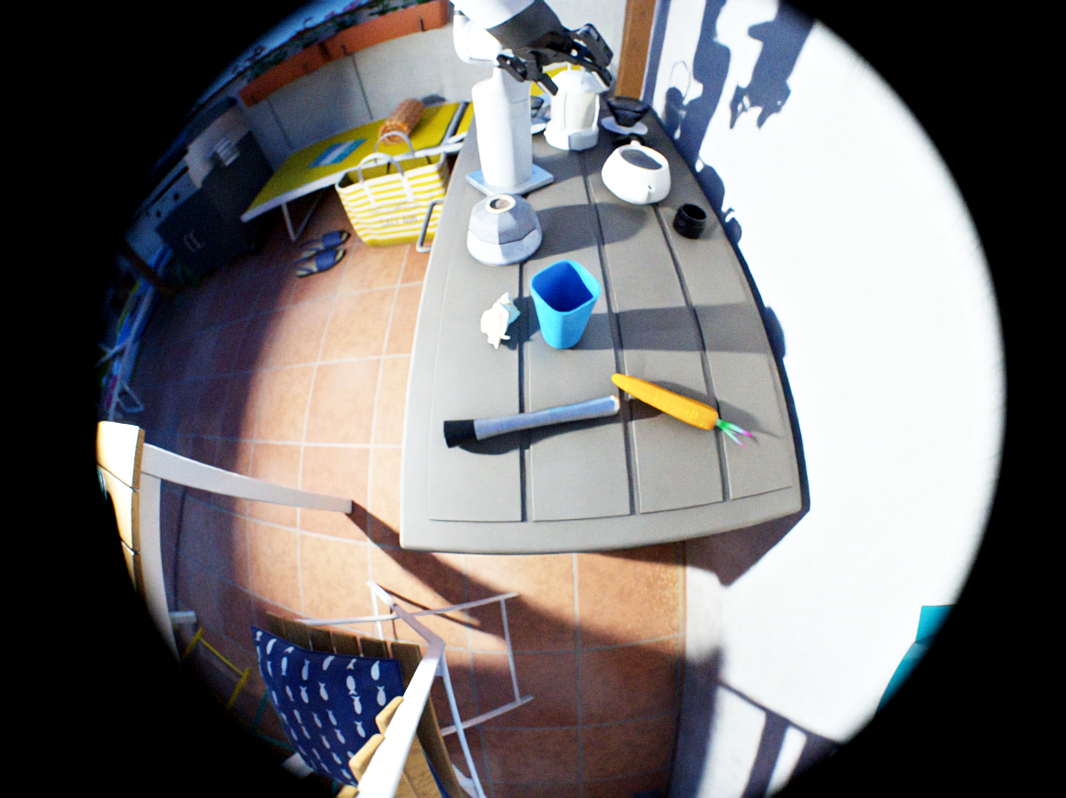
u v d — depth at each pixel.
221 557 0.727
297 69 0.638
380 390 0.984
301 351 1.039
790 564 0.384
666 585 0.788
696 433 0.388
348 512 0.821
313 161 1.068
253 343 1.059
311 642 0.337
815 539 0.338
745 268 0.522
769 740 0.243
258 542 0.777
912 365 0.189
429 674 0.260
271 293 1.155
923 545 0.144
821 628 0.268
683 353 0.426
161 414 0.923
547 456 0.378
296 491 0.598
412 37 0.798
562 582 0.798
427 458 0.379
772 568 0.430
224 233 0.975
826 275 0.316
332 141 1.144
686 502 0.358
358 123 1.208
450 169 1.411
